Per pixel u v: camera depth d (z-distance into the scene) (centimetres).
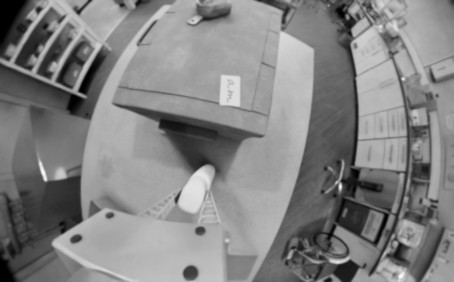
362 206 107.0
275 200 33.0
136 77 12.4
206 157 30.0
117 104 12.1
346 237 107.0
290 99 34.5
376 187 62.9
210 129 20.2
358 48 137.8
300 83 35.5
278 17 17.0
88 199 21.9
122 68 25.1
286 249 125.9
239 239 30.9
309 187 131.5
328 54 149.1
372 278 59.7
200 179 15.5
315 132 134.3
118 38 89.0
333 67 148.9
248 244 31.3
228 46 14.8
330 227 140.4
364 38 117.7
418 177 52.4
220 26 14.6
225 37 14.8
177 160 28.7
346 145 146.3
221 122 14.6
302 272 132.4
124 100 12.2
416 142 66.0
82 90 80.1
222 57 14.6
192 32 13.8
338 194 129.5
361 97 138.6
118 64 24.7
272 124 33.2
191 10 13.7
